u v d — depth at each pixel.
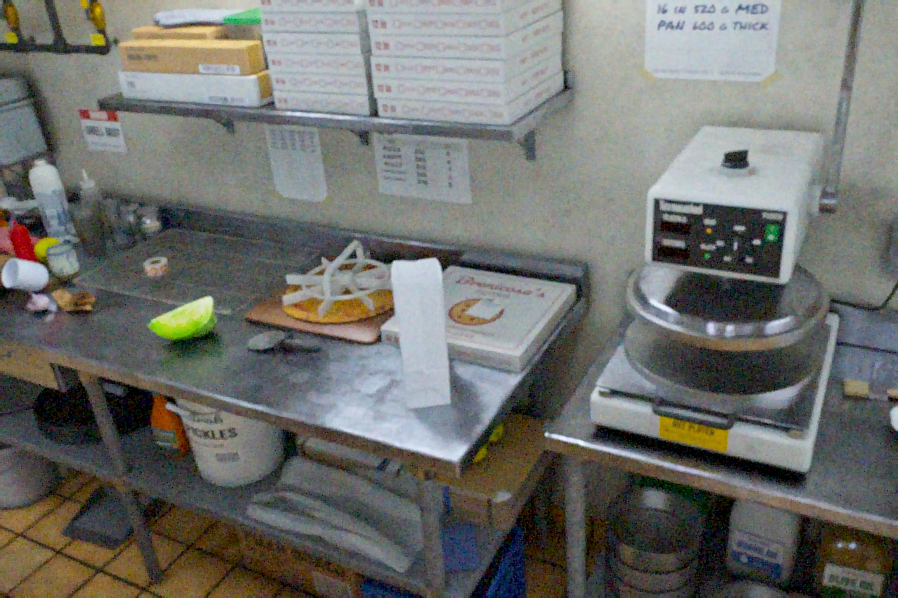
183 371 1.971
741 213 1.418
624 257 2.094
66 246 2.519
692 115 1.857
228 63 1.993
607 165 2.006
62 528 2.814
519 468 2.111
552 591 2.412
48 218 2.727
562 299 2.060
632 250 2.074
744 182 1.481
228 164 2.607
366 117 1.850
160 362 2.017
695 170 1.556
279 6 1.845
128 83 2.177
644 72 1.864
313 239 2.518
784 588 2.047
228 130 2.537
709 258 1.482
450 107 1.746
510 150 2.113
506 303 2.060
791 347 1.664
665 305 1.562
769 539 1.982
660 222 1.494
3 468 2.835
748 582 1.916
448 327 1.976
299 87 1.924
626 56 1.869
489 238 2.263
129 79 2.169
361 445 1.702
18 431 2.594
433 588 1.889
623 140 1.959
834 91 1.699
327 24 1.813
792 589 2.043
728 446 1.543
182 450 2.403
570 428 1.692
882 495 1.453
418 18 1.691
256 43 1.992
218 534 2.731
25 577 2.620
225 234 2.694
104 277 2.501
